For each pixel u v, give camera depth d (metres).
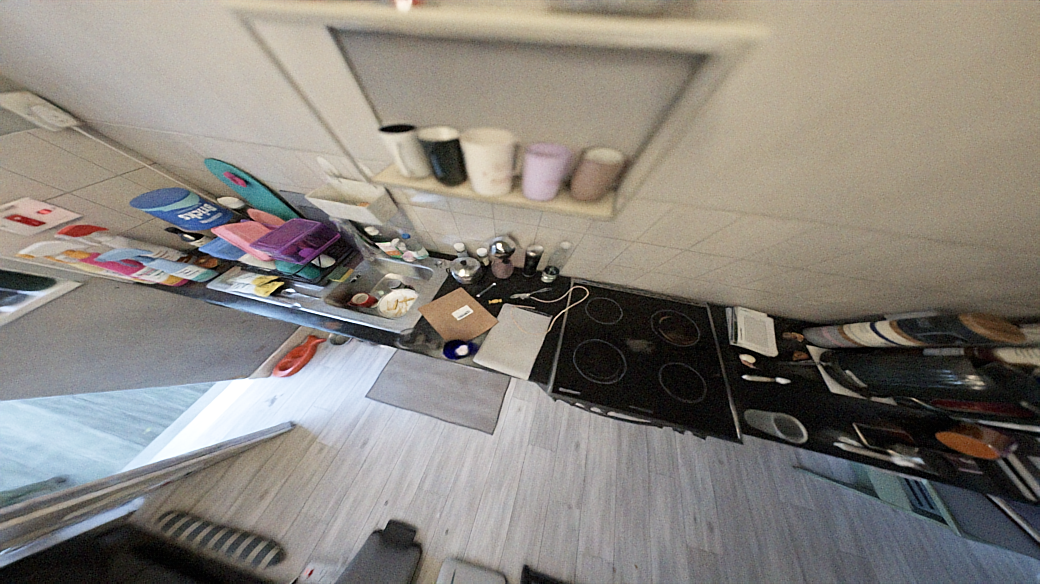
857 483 1.135
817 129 0.282
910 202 0.339
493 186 0.379
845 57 0.223
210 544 0.924
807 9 0.202
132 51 0.392
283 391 1.330
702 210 0.434
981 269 0.419
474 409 1.295
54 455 1.127
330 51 0.322
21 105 0.543
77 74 0.470
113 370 0.821
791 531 1.031
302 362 1.403
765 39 0.224
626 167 0.368
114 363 0.818
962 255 0.401
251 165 0.640
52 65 0.462
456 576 0.870
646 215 0.480
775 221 0.421
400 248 0.797
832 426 0.584
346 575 0.790
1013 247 0.370
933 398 0.528
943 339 0.511
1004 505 0.648
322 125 0.325
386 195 0.595
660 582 0.930
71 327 0.715
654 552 0.980
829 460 1.198
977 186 0.301
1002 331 0.463
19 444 1.147
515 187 0.426
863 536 1.027
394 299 0.895
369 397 1.318
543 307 0.785
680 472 1.150
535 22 0.179
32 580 0.726
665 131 0.323
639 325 0.736
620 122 0.325
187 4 0.306
